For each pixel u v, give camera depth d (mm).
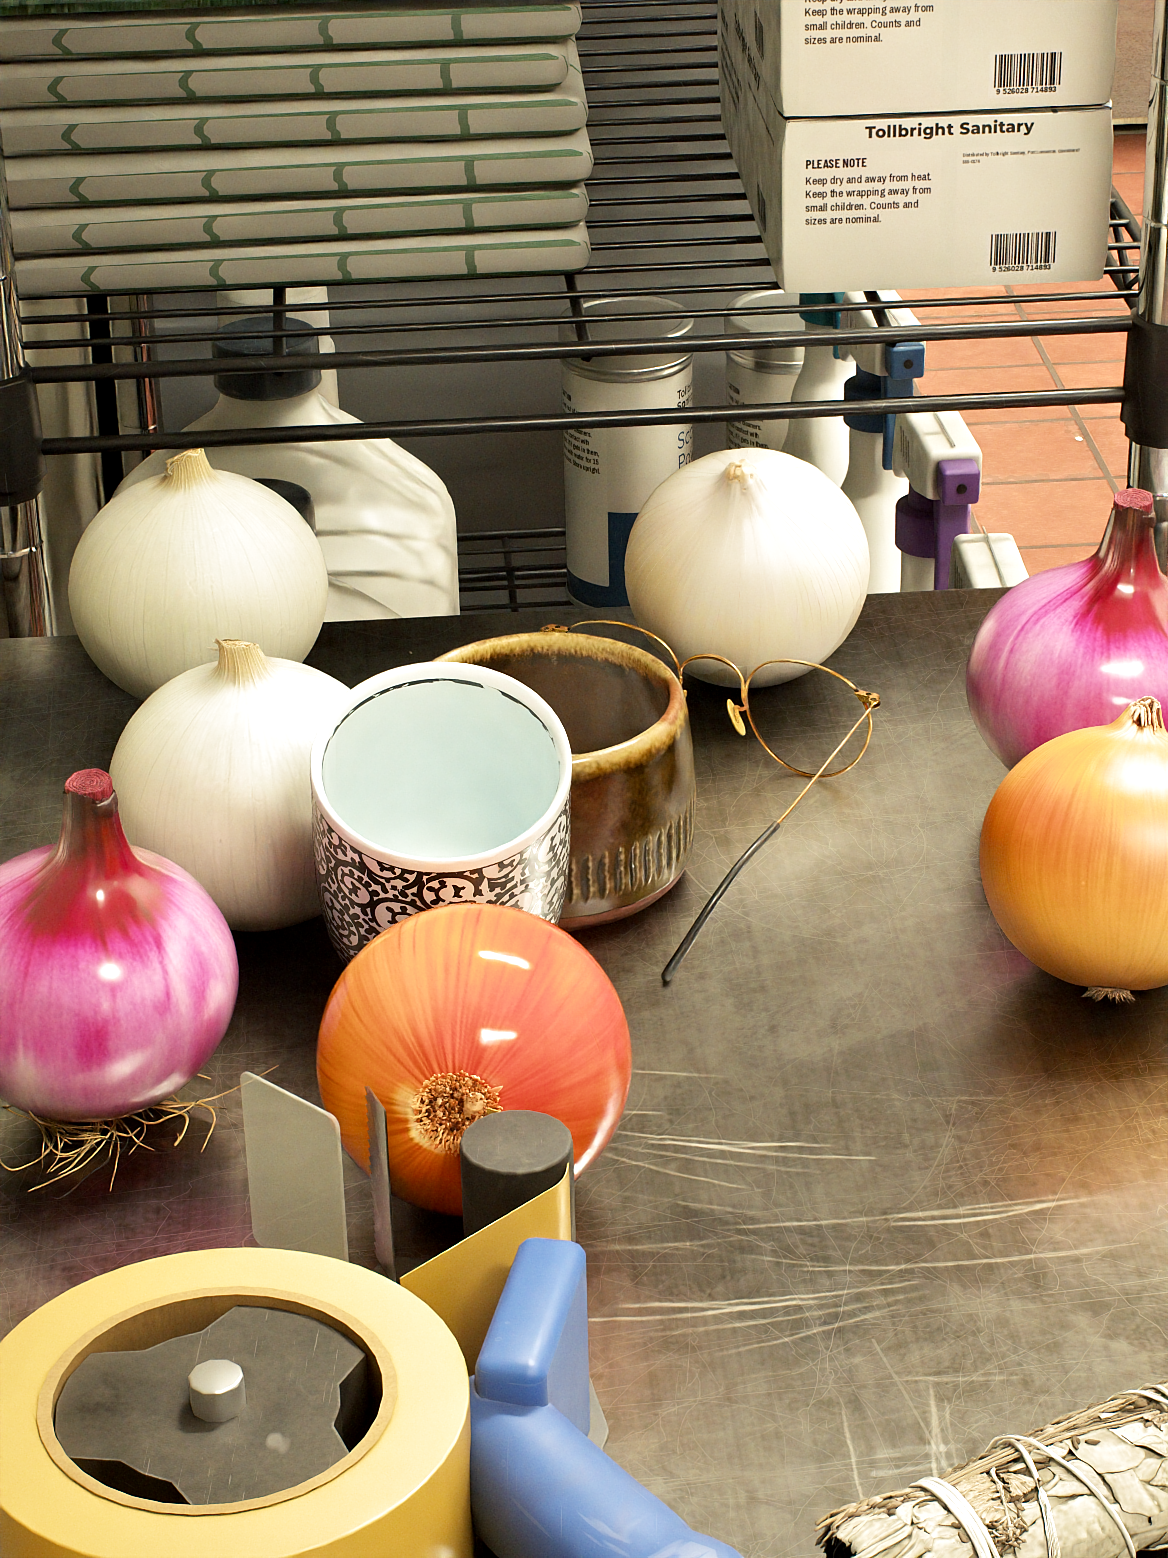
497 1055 832
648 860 998
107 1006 869
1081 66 1202
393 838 978
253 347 1485
